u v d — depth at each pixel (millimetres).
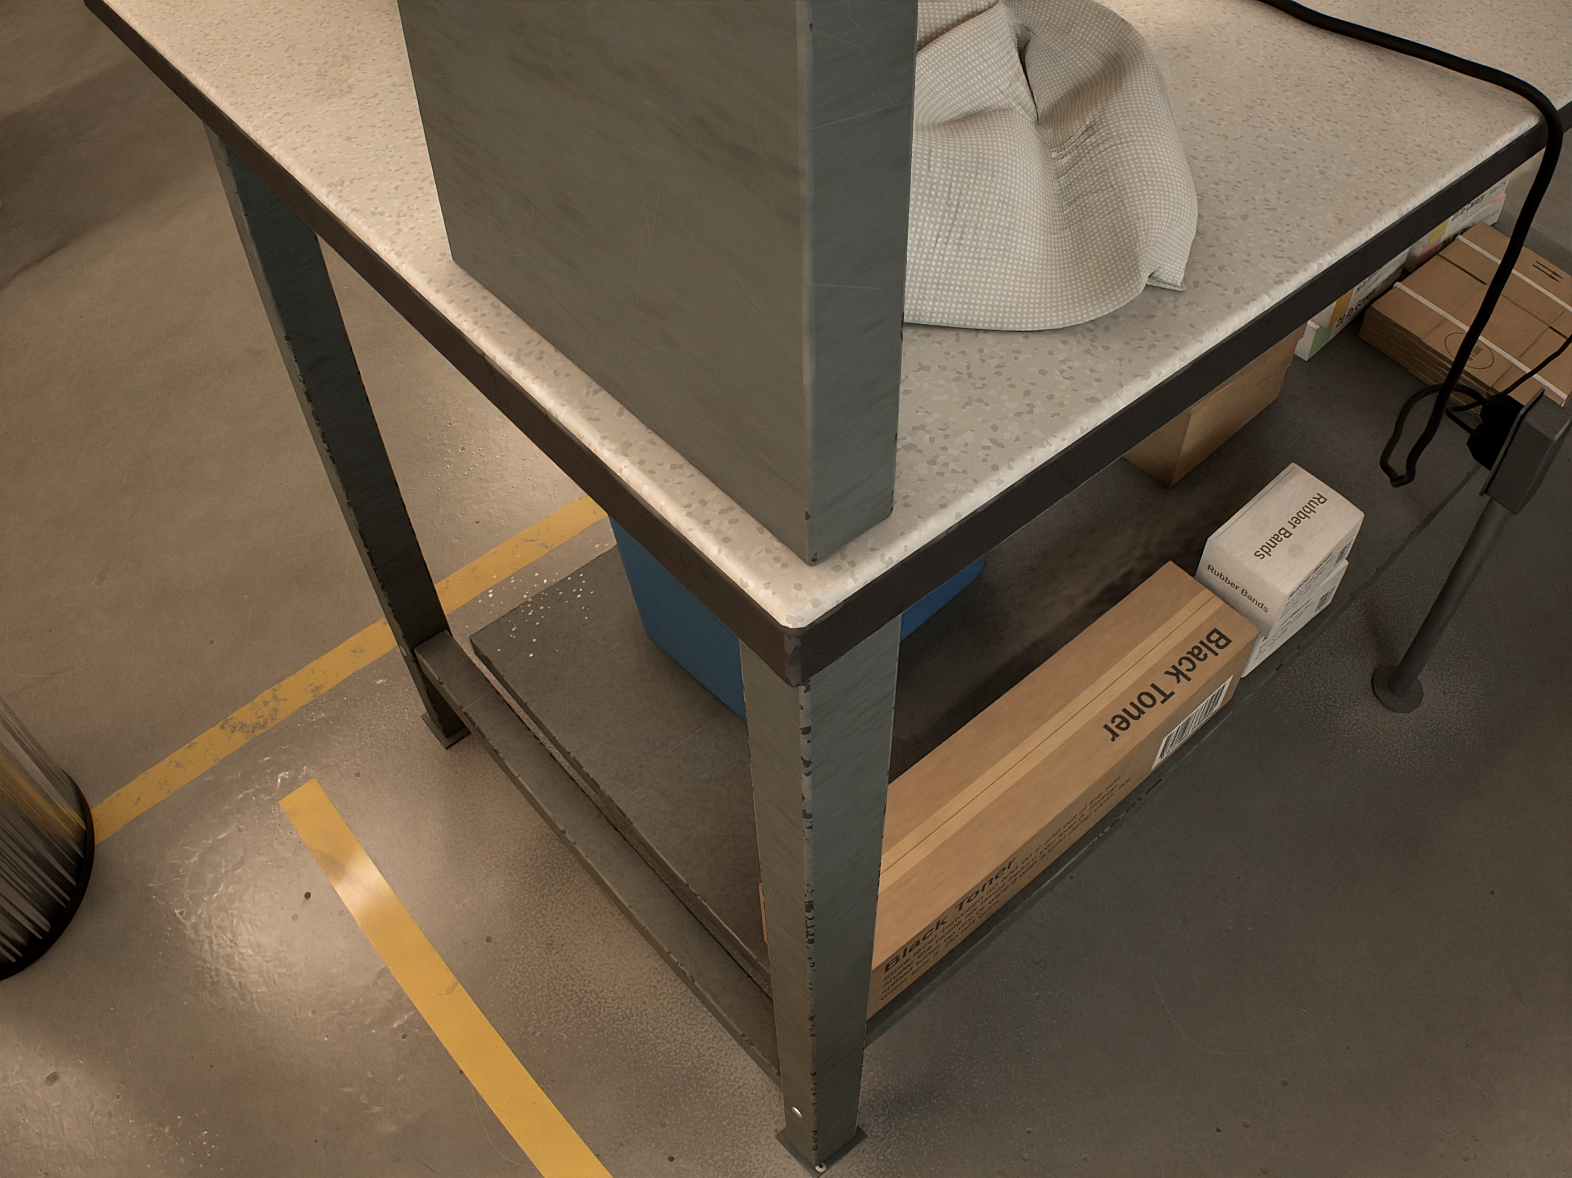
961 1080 1123
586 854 1086
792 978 719
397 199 446
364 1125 1089
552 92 294
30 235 2065
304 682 1406
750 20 219
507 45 298
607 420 366
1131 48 418
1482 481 1597
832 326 271
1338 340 1468
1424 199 456
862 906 666
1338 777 1314
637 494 353
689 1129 1096
